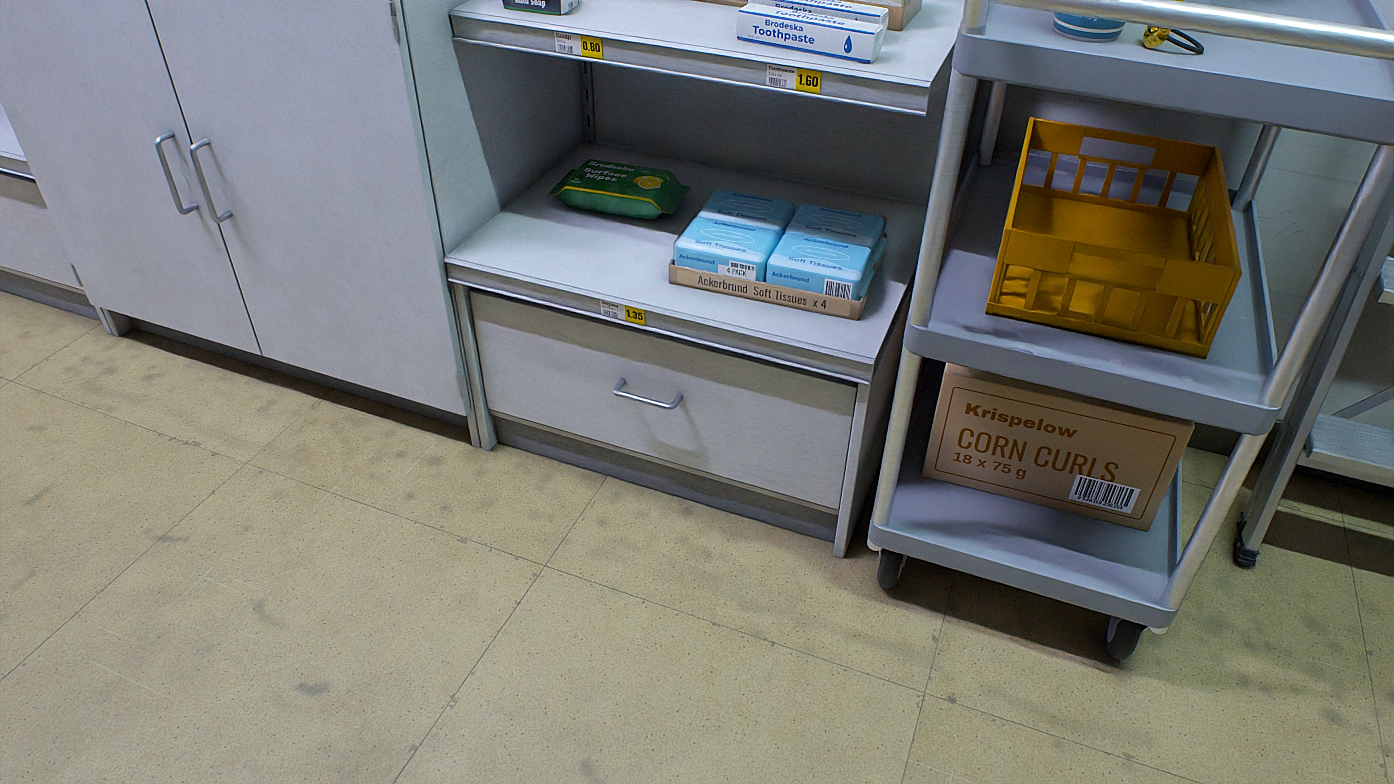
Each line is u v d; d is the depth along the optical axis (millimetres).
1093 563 1301
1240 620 1413
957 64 922
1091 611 1424
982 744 1247
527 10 1289
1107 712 1287
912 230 1522
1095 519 1367
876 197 1611
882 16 1188
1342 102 810
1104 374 1050
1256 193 1435
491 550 1502
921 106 1129
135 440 1690
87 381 1822
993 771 1217
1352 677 1334
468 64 1372
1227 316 1178
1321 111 820
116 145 1557
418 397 1638
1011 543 1328
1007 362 1089
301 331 1656
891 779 1207
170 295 1746
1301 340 948
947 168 986
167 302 1763
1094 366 1053
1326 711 1290
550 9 1276
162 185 1571
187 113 1448
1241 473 1061
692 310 1330
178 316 1775
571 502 1588
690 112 1661
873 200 1602
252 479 1617
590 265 1421
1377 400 1387
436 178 1369
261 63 1332
